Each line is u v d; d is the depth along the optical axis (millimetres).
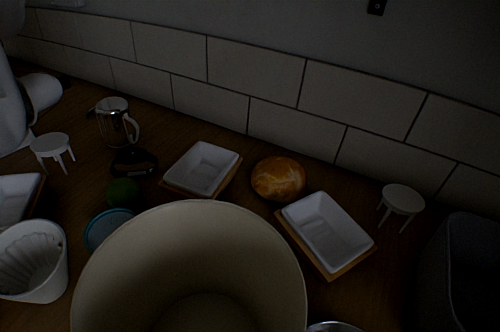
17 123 259
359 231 374
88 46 657
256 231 235
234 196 465
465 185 445
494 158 396
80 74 740
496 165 400
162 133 586
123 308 229
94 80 727
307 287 354
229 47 494
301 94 486
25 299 247
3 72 238
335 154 530
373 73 421
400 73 402
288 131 546
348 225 386
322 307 334
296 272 197
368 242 361
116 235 206
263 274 255
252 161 539
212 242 271
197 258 286
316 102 483
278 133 560
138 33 564
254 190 480
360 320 324
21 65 821
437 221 456
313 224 403
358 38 400
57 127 573
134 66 628
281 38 452
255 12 445
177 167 443
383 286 360
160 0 505
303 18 418
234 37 488
